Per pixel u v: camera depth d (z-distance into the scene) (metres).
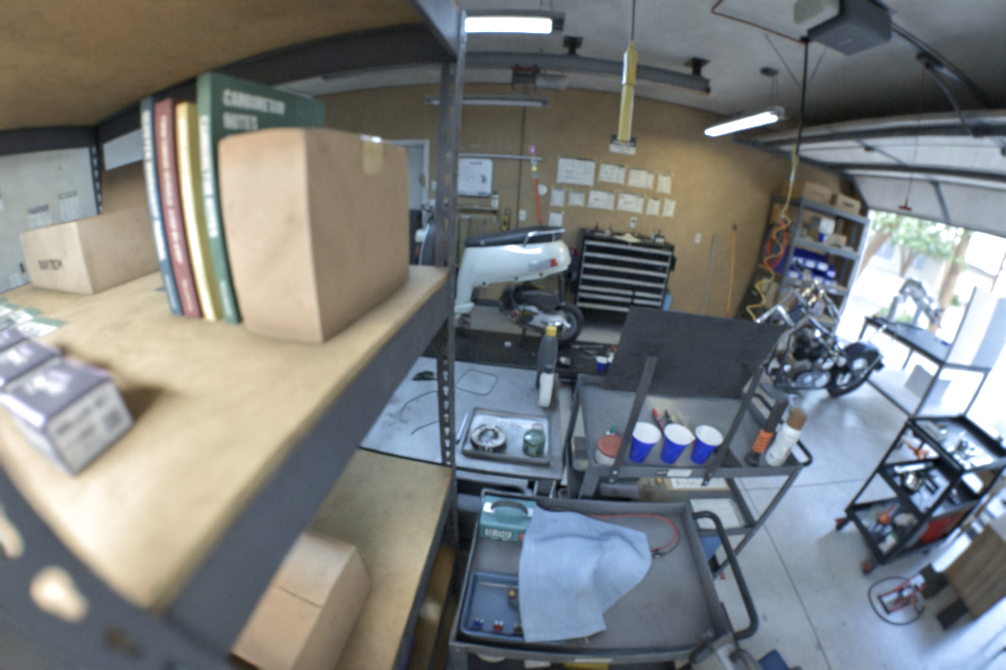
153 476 0.130
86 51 0.212
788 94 1.982
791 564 1.175
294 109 0.348
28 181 0.838
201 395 0.205
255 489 0.155
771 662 0.540
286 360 0.268
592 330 3.881
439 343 0.656
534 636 0.480
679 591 0.571
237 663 0.297
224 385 0.222
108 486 0.112
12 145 0.293
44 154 0.896
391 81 3.229
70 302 0.335
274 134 0.224
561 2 1.519
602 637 0.495
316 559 0.398
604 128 3.376
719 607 0.489
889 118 1.174
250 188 0.243
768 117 1.801
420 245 2.766
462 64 0.448
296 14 0.334
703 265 3.818
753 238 3.582
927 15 0.496
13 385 0.106
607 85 2.995
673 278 3.937
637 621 0.519
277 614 0.307
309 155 0.237
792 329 2.190
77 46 0.189
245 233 0.260
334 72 0.463
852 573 1.018
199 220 0.282
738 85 2.171
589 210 3.765
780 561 1.206
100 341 0.247
